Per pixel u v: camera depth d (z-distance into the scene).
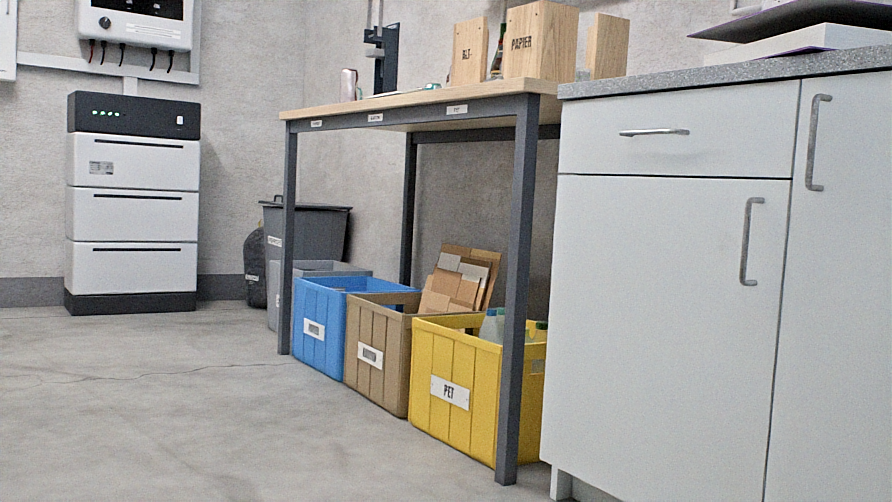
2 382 2.313
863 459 1.056
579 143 1.533
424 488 1.679
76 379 2.390
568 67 1.824
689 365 1.305
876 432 1.042
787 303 1.153
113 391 2.282
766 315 1.182
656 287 1.366
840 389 1.084
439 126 2.710
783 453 1.158
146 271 3.539
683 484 1.315
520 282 1.682
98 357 2.683
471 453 1.872
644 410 1.389
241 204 4.054
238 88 3.986
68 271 3.479
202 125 3.905
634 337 1.409
